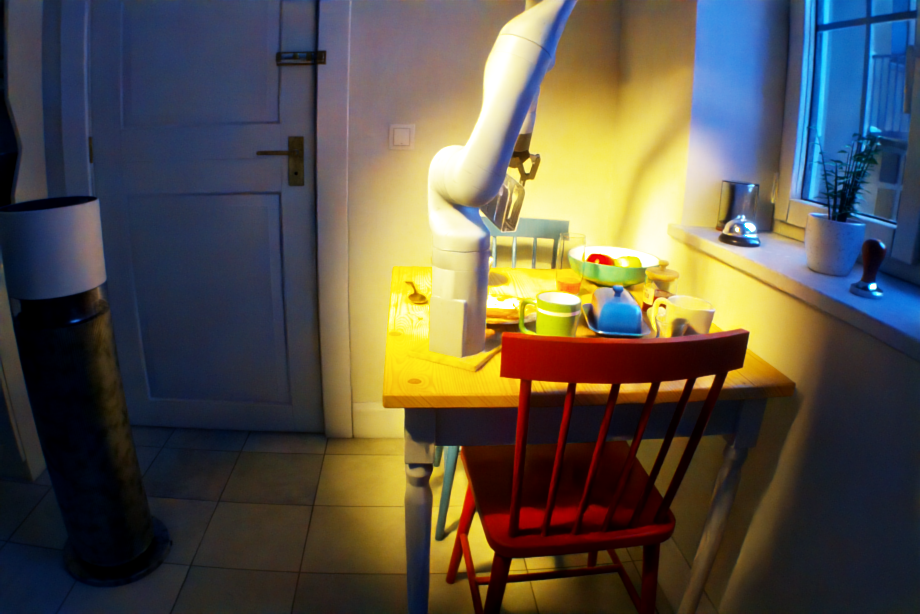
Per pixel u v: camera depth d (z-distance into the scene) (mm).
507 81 844
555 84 1820
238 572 1396
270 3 1677
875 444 731
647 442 1600
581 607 1336
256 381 2042
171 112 1746
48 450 1187
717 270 1238
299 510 1679
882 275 995
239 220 1871
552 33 849
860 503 748
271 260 1921
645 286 1224
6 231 1032
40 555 1324
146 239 1860
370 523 1644
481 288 931
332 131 1790
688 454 910
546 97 1831
